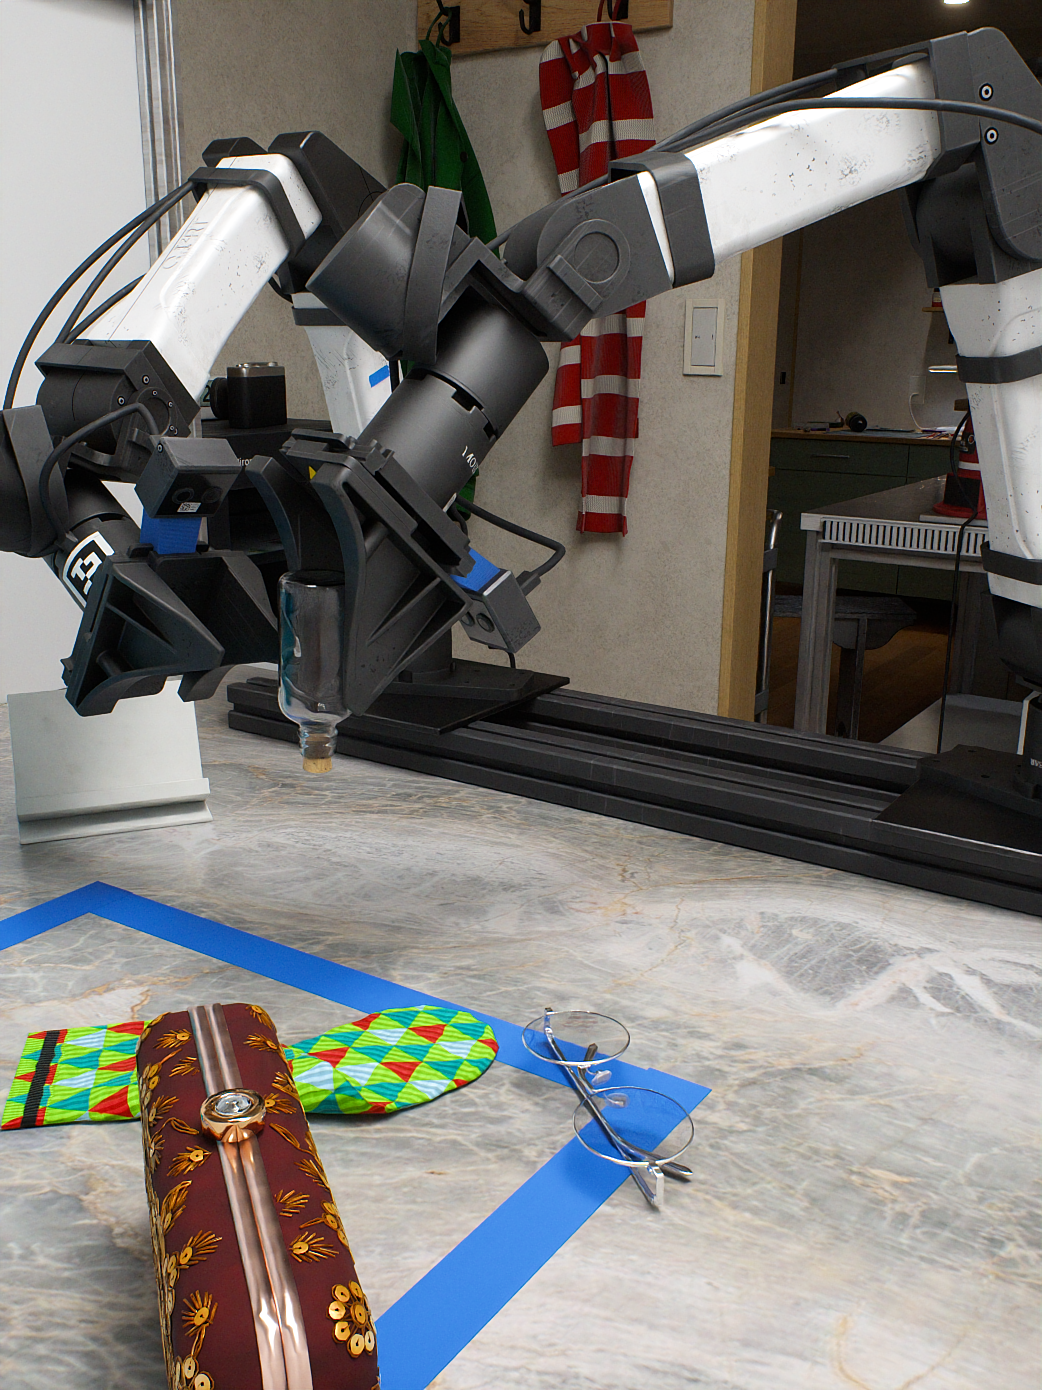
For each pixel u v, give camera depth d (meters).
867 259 5.756
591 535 2.329
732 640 2.212
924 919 0.784
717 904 0.802
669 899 0.808
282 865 0.854
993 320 0.717
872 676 4.601
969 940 0.757
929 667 4.739
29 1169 0.540
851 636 3.586
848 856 0.849
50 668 1.262
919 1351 0.448
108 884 0.821
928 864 0.825
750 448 2.151
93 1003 0.675
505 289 0.642
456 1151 0.555
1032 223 0.683
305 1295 0.335
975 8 5.011
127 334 0.792
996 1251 0.498
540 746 0.978
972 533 2.241
